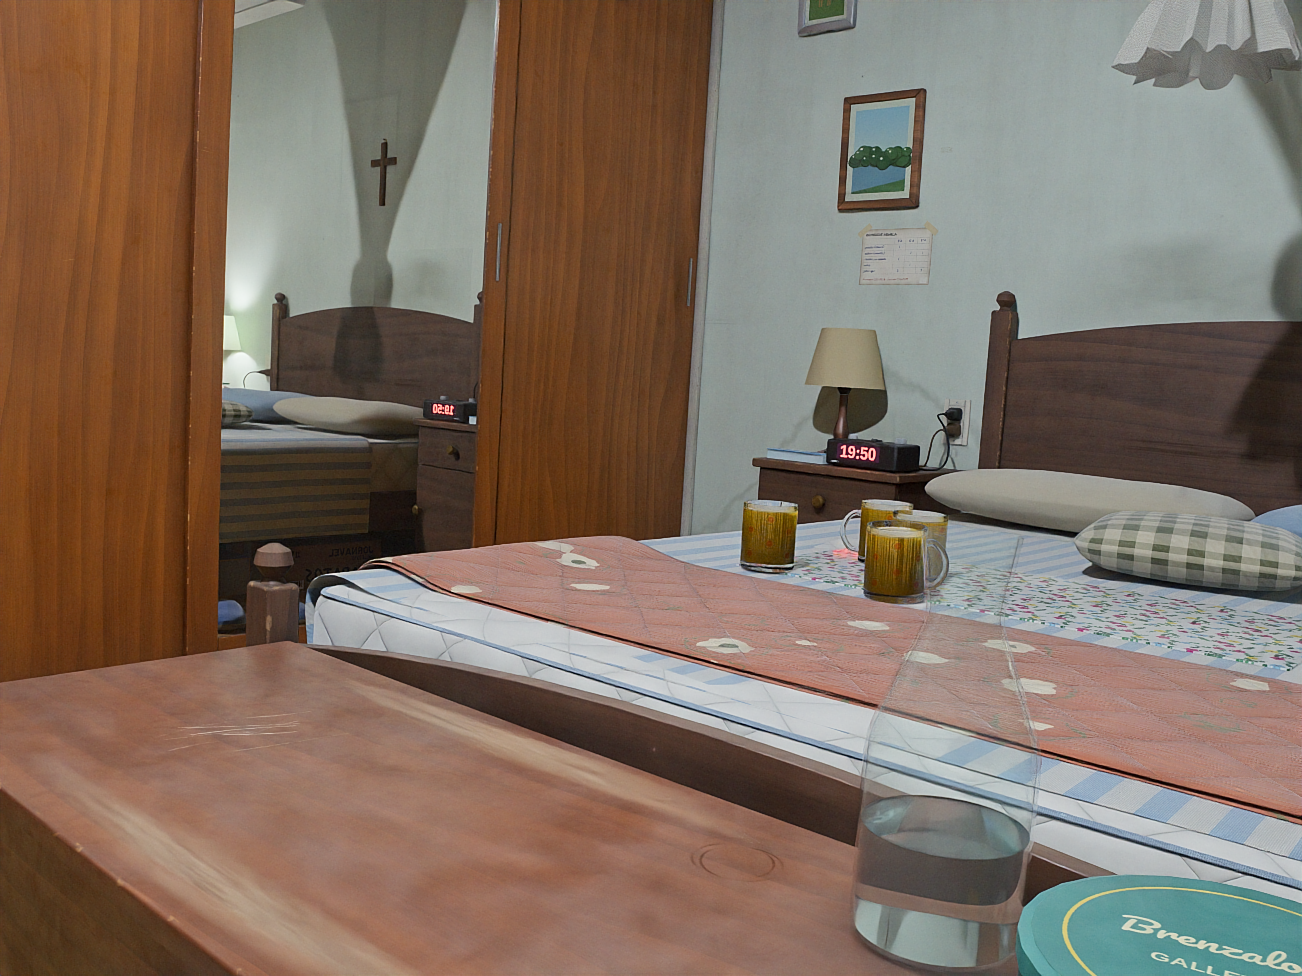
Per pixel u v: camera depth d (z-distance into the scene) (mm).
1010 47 2801
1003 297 2781
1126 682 1125
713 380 3457
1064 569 1886
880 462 2692
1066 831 790
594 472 3218
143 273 2207
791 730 951
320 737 960
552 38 2917
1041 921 564
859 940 663
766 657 1141
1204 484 2501
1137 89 2604
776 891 722
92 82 2090
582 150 3041
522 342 2963
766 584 1558
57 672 2169
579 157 3036
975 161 2876
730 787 923
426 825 792
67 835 734
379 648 1304
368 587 1374
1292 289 2411
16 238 2025
